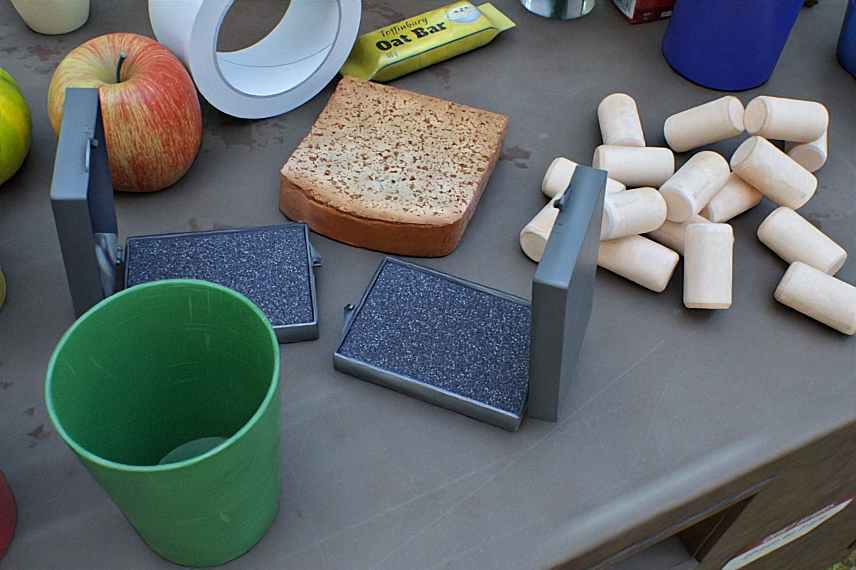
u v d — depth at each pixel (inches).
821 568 41.02
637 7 22.60
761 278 17.54
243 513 12.08
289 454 14.47
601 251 16.94
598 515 14.08
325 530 13.67
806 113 18.28
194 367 13.04
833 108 21.19
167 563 13.20
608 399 15.50
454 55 21.42
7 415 14.65
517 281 17.14
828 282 16.35
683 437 15.09
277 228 17.05
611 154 18.35
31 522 13.49
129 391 12.65
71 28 21.37
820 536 32.45
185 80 17.17
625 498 14.30
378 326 15.68
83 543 13.33
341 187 17.07
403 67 20.63
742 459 14.88
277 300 15.95
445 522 13.86
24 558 13.13
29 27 21.52
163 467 9.95
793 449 15.13
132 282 16.02
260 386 12.68
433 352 15.38
